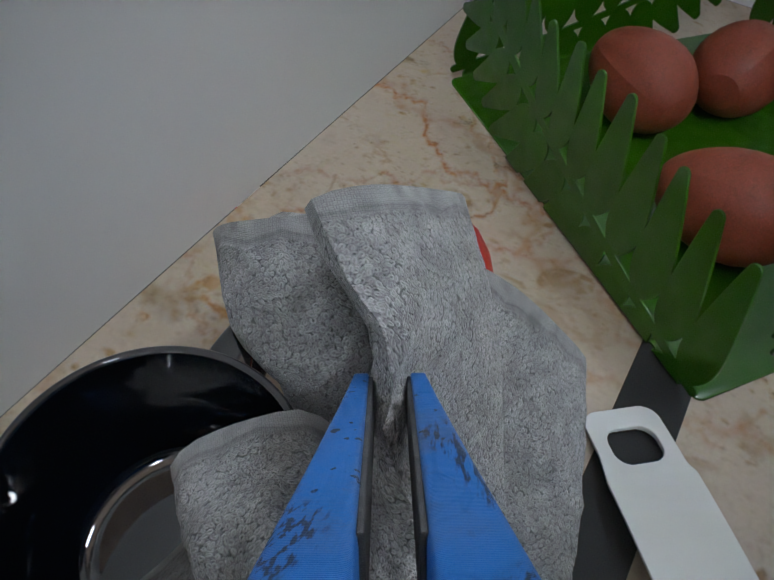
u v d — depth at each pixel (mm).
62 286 253
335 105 384
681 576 223
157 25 233
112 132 239
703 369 270
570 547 233
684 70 363
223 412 234
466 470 110
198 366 210
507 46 349
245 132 315
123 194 259
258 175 344
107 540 221
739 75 382
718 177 304
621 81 372
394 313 149
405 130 391
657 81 362
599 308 315
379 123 394
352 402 141
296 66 327
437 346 169
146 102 247
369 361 204
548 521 234
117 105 235
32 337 251
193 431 240
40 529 206
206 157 296
